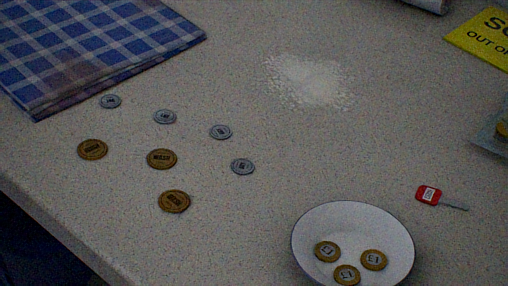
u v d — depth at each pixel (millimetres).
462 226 891
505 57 1091
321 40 1098
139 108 988
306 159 946
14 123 958
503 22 1144
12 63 1017
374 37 1109
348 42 1099
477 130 996
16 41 1047
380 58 1079
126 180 908
